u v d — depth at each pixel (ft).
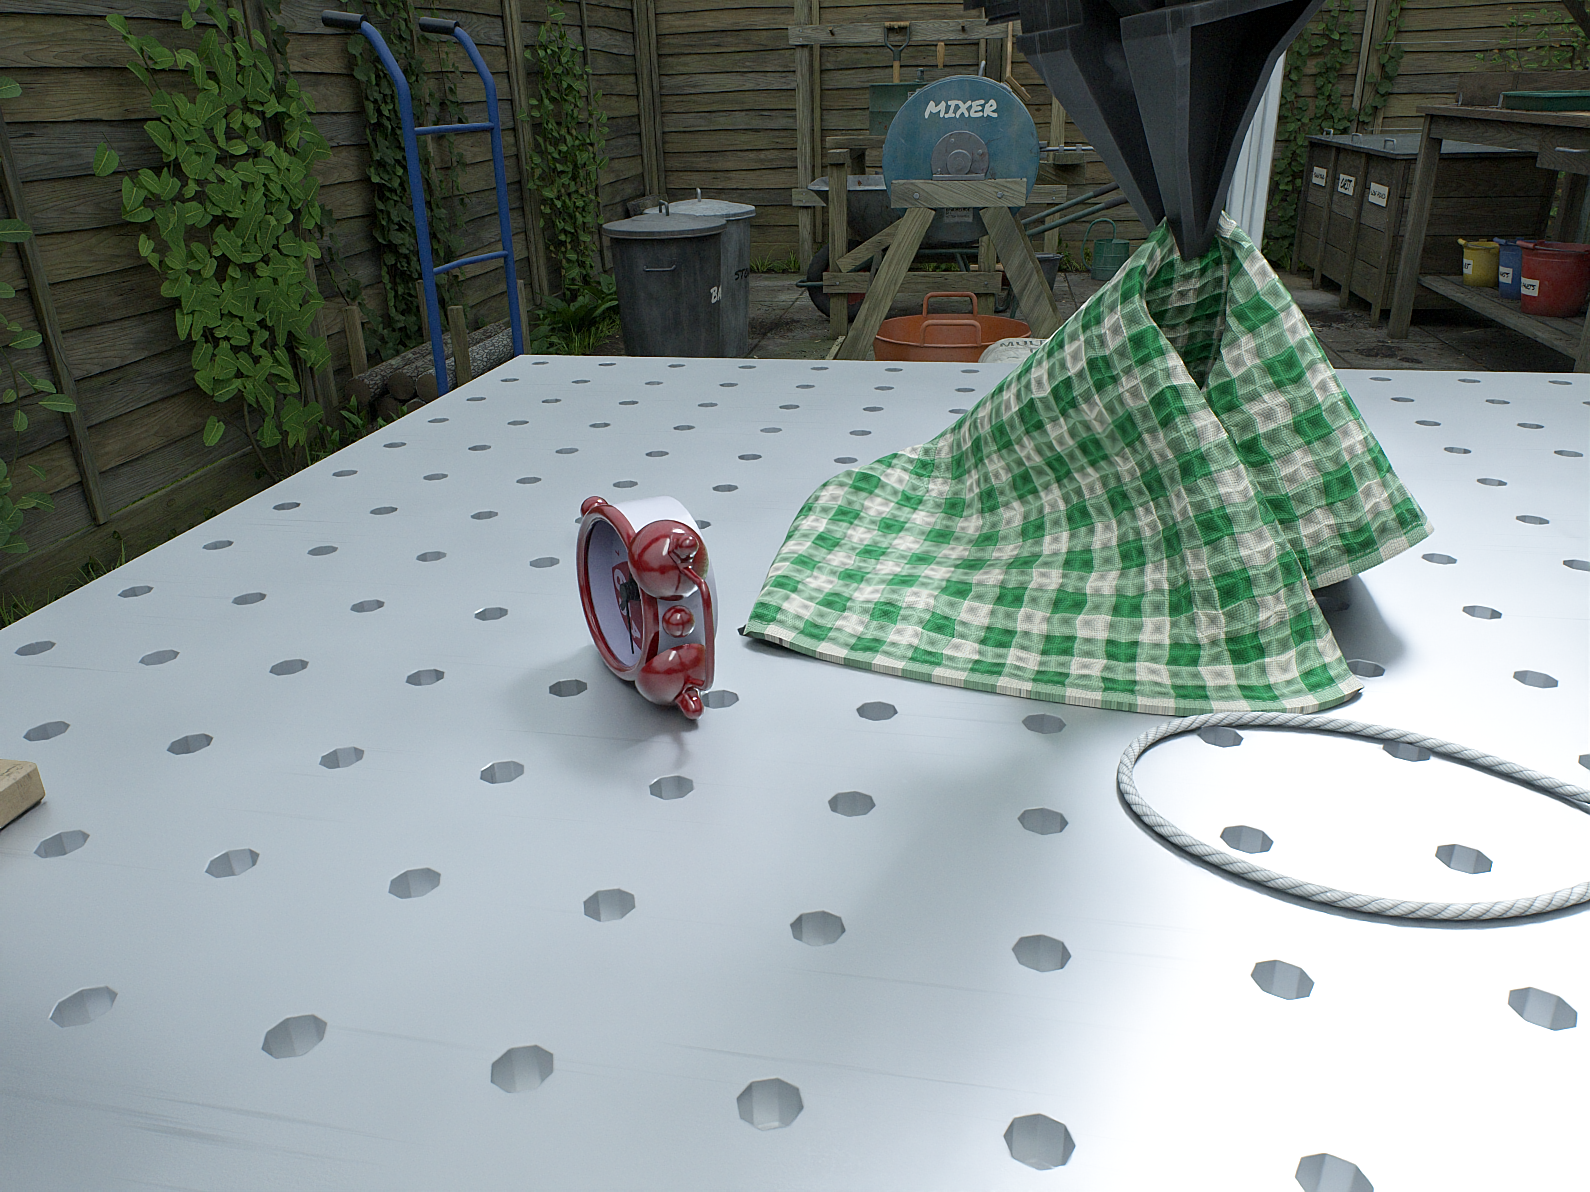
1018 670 1.245
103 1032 0.810
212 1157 0.712
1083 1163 0.692
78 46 8.204
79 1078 0.772
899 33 19.933
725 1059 0.773
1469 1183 0.673
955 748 1.123
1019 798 1.043
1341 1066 0.754
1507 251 13.447
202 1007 0.830
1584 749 1.093
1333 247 18.294
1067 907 0.905
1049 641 1.288
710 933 0.888
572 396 2.443
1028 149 9.940
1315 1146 0.699
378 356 12.463
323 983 0.849
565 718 1.197
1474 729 1.131
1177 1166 0.688
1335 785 1.049
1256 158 2.231
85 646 1.384
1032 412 1.379
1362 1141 0.701
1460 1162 0.686
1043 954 0.884
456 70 13.579
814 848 0.983
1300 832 0.986
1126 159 1.234
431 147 13.298
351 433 10.795
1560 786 1.019
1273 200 20.714
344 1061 0.780
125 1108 0.748
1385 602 1.403
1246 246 1.251
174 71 9.200
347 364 11.824
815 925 0.915
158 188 8.685
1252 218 2.260
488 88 8.967
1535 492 1.746
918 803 1.040
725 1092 0.748
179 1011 0.827
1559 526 1.616
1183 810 1.019
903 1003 0.816
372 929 0.902
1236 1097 0.734
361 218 12.023
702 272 13.461
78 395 8.337
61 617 1.464
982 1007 0.810
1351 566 1.256
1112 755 1.104
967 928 0.886
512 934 0.893
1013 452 1.439
